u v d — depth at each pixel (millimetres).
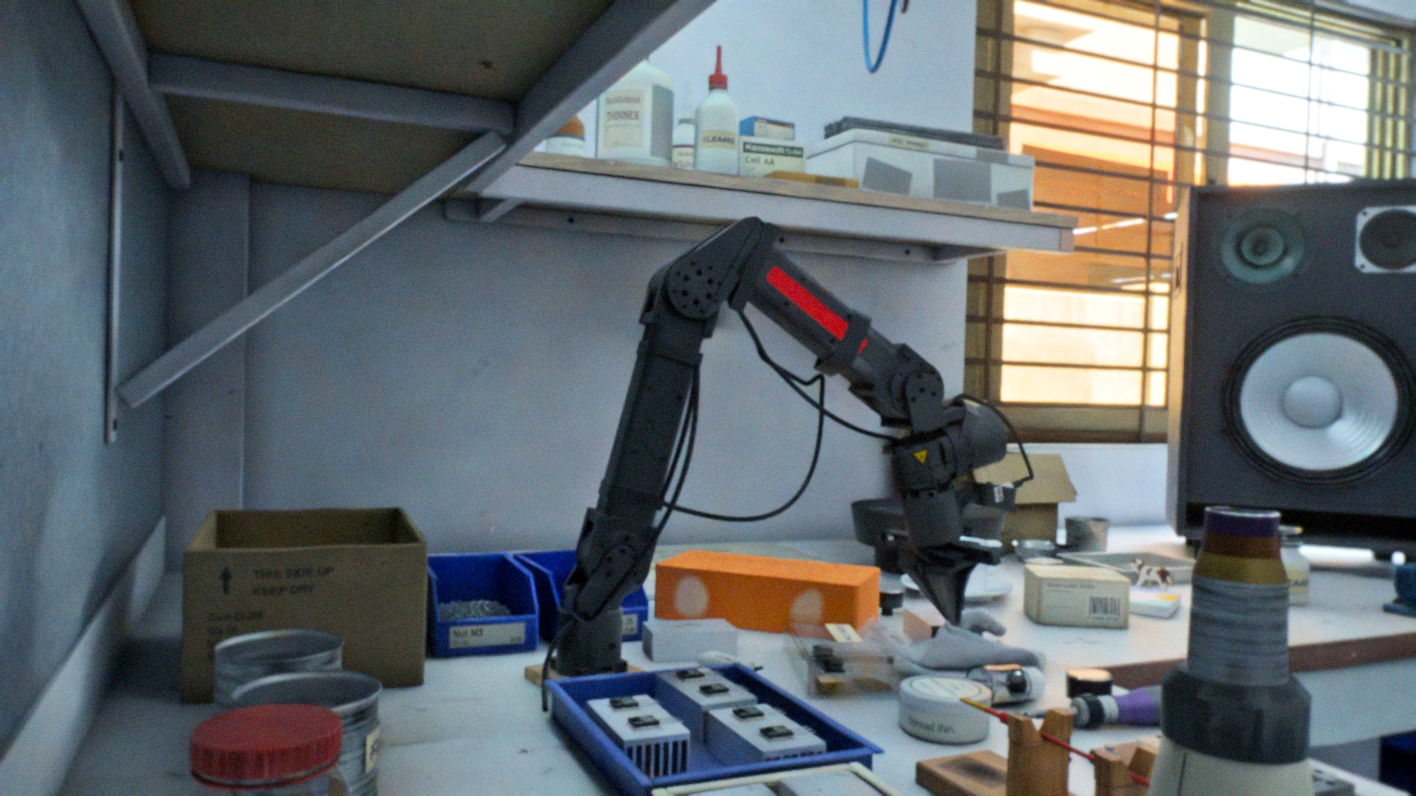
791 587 1152
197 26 814
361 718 651
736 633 1049
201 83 894
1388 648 1246
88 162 760
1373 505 1635
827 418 1888
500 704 881
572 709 782
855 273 1904
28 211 572
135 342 1066
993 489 1060
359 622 903
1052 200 2159
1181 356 1733
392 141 1199
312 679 710
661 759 720
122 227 949
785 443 1854
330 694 712
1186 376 1716
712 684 827
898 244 1910
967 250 1853
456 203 1581
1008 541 1774
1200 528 1741
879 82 1914
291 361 1515
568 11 756
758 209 1448
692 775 658
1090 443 2178
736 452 1815
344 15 779
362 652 905
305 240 1519
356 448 1556
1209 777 370
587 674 916
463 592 1187
